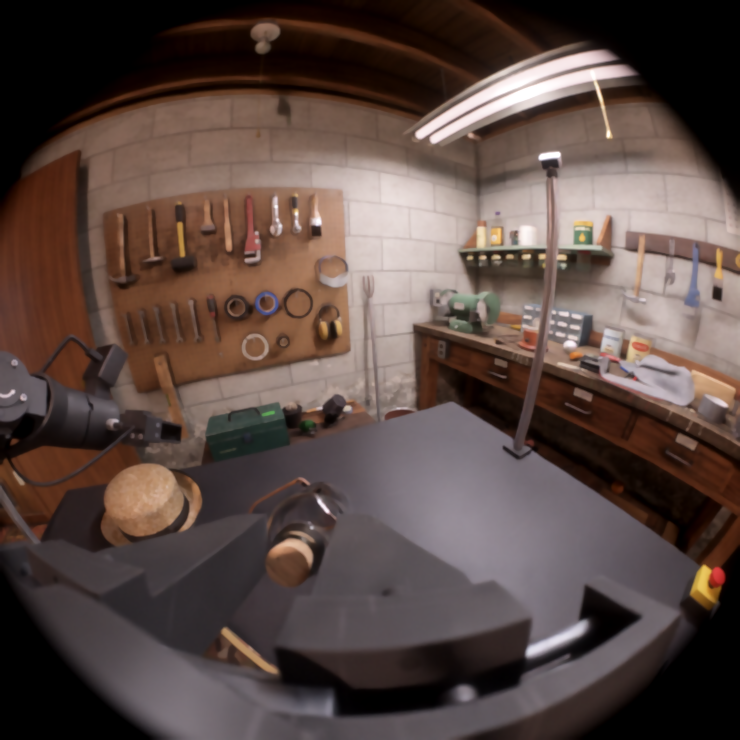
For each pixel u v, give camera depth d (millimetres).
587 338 1112
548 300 470
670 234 588
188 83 548
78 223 642
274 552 71
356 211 1248
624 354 956
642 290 810
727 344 458
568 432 1352
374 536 76
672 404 494
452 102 661
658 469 833
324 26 417
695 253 476
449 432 748
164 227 860
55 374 692
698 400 489
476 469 589
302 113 910
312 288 1286
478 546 397
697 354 614
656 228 641
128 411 210
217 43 434
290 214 1096
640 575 247
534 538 389
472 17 362
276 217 1037
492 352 1118
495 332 1377
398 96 974
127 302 893
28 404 97
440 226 1495
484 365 1219
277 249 1136
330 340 1435
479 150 1358
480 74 722
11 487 674
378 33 494
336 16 396
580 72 276
